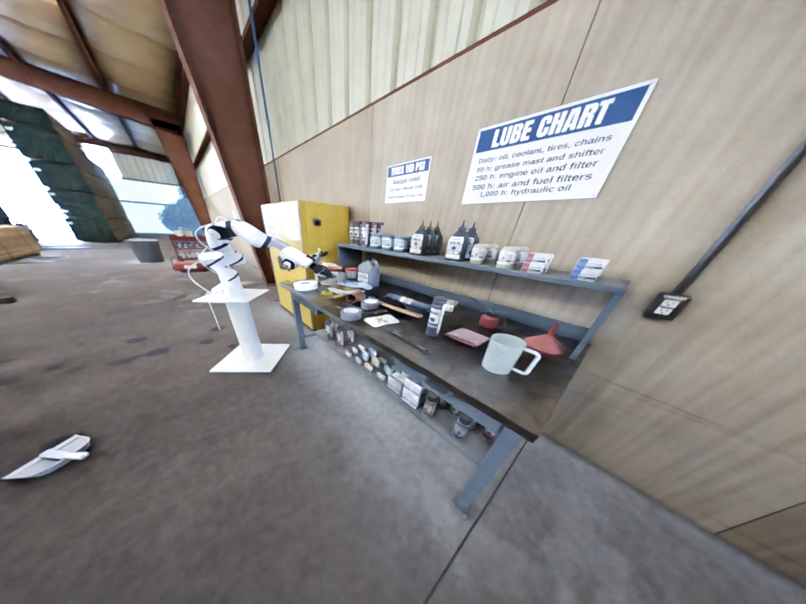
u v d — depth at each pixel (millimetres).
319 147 2092
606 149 793
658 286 802
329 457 1102
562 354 863
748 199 630
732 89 601
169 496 910
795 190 580
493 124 1024
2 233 4746
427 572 747
